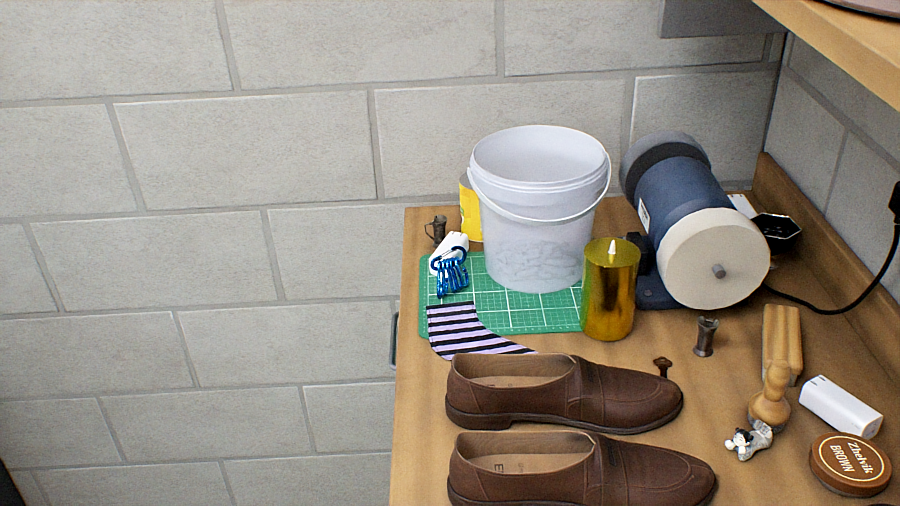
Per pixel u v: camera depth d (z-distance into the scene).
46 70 1.273
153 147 1.354
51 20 1.228
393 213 1.440
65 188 1.397
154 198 1.411
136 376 1.656
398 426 0.946
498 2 1.226
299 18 1.233
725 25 1.073
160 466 1.817
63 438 1.758
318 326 1.589
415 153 1.371
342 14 1.231
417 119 1.335
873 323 1.007
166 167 1.376
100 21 1.230
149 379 1.662
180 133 1.340
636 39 1.263
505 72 1.290
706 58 1.284
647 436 0.914
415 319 1.124
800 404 0.946
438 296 1.143
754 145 1.377
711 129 1.358
